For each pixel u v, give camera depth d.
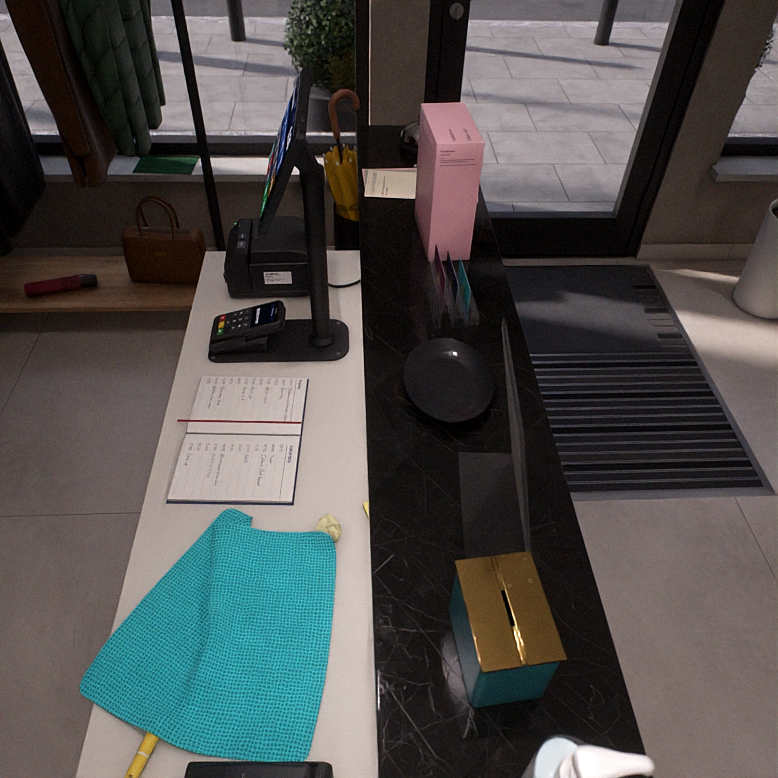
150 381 2.384
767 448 2.242
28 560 1.878
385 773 0.561
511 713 0.598
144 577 1.027
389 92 2.419
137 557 1.051
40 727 1.575
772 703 1.659
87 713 1.599
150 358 2.467
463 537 0.724
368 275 1.054
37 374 2.393
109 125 1.860
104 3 1.681
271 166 1.142
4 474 2.082
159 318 2.628
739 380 2.470
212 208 2.282
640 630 1.782
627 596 1.850
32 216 2.703
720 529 2.012
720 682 1.692
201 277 1.567
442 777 0.560
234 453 1.190
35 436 2.193
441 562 0.702
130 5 1.856
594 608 0.670
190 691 0.900
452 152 0.952
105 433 2.210
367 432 0.826
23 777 1.501
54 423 2.234
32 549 1.902
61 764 1.521
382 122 2.498
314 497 1.140
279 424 1.241
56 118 1.825
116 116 1.825
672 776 1.538
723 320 2.715
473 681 0.575
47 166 2.541
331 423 1.259
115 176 2.518
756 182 2.761
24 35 1.667
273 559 1.052
